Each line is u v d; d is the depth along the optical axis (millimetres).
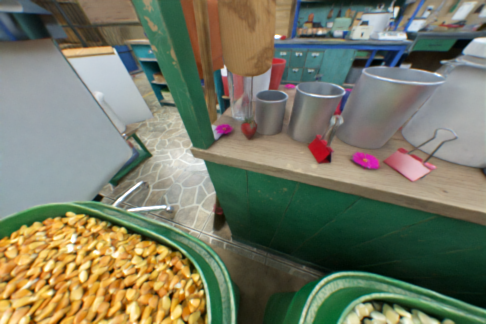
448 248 272
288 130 317
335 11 2339
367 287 140
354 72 2507
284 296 317
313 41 1157
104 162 598
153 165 1331
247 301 581
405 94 202
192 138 272
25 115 370
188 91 201
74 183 494
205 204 1031
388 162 245
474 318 104
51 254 146
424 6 2068
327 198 277
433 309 114
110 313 117
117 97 1669
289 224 430
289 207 352
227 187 380
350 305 110
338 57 2364
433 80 220
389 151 274
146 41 1590
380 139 261
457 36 1775
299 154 272
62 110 445
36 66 382
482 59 193
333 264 590
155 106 2316
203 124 254
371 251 387
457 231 232
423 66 2494
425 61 2446
